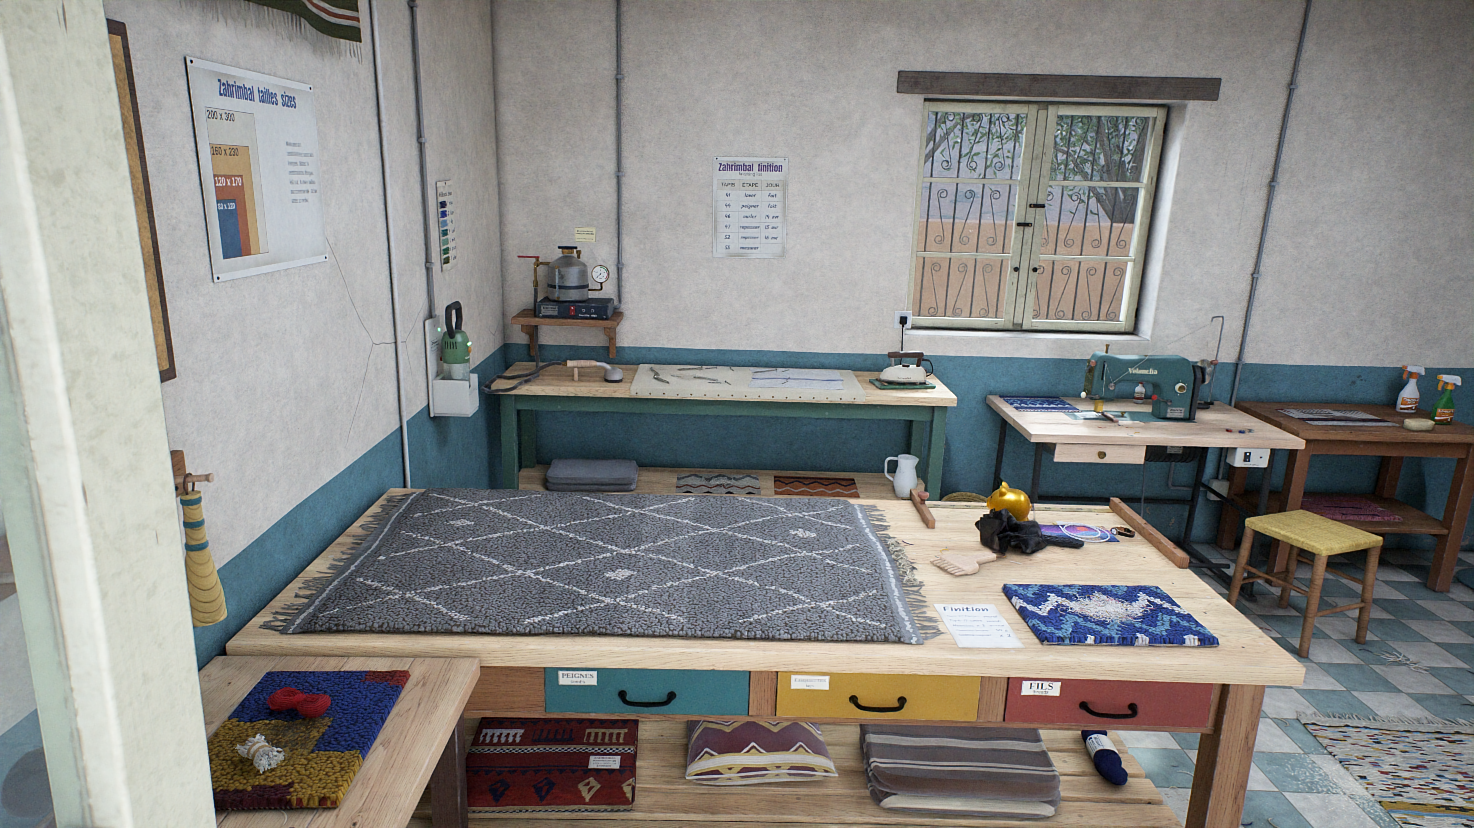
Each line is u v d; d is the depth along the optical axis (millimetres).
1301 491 4276
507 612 2118
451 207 3600
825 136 4336
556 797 2363
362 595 2182
